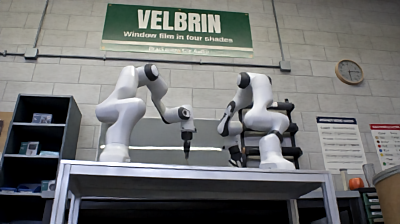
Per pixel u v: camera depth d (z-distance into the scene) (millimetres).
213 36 3297
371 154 2885
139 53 3089
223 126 2127
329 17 3661
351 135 2947
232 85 3048
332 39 3501
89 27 3163
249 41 3326
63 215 1148
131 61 3035
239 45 3283
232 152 2197
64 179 1199
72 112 2423
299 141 2857
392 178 1495
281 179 1396
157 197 1608
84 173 1228
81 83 2860
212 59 3163
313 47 3408
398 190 1454
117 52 3064
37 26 3094
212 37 3289
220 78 3069
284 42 3388
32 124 2273
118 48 3081
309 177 1430
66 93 2795
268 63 3227
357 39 3554
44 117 2464
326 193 1416
